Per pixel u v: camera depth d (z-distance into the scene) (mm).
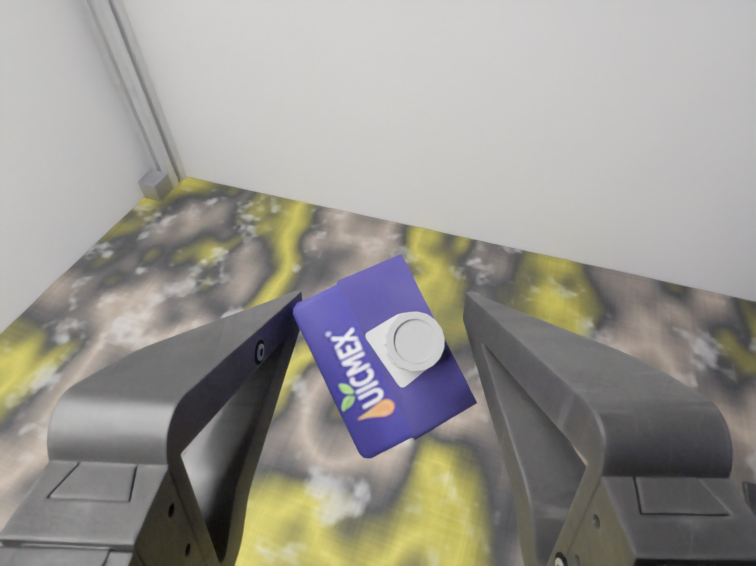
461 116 613
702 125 521
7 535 63
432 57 571
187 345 96
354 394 124
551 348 95
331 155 733
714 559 59
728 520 64
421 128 645
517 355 102
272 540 472
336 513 487
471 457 523
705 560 60
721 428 69
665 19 464
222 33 644
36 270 681
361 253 741
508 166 641
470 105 598
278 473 516
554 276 699
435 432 543
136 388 77
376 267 129
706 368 590
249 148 781
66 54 643
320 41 605
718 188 565
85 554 62
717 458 69
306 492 502
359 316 126
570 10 486
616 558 65
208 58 681
